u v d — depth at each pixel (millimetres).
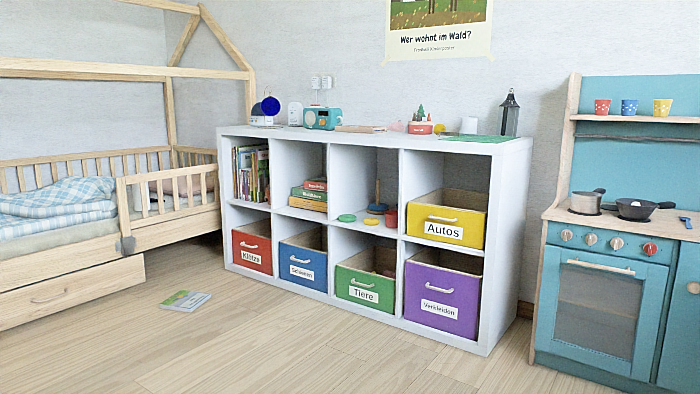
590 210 1437
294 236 2281
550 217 1440
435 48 1948
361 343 1721
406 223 1781
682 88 1460
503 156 1469
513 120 1769
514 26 1748
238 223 2455
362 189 2135
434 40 1945
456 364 1587
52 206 1999
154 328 1826
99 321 1882
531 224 1845
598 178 1649
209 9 2752
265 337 1761
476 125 1838
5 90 2369
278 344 1712
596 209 1439
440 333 1727
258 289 2201
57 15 2519
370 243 2263
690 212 1484
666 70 1495
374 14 2095
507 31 1766
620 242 1334
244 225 2465
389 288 1852
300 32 2370
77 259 1934
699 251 1229
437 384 1476
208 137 2980
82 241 1948
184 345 1702
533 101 1756
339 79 2278
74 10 2586
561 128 1714
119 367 1562
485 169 1917
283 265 2203
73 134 2669
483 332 1618
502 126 1771
